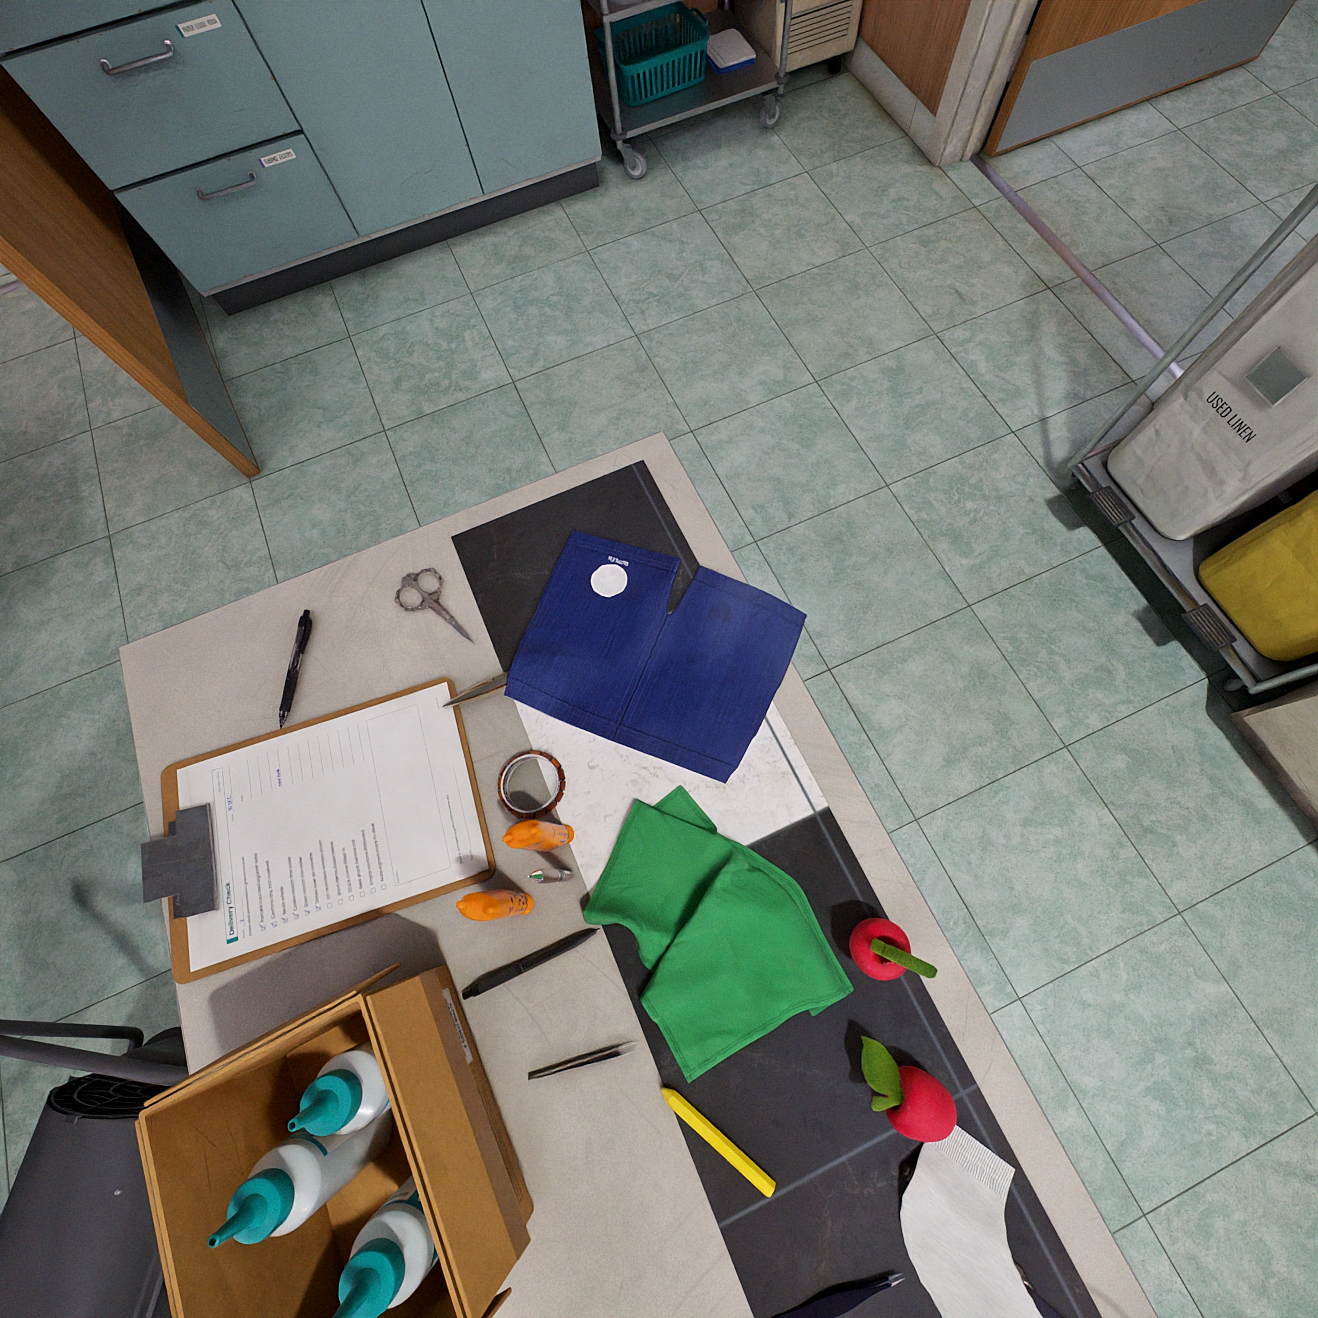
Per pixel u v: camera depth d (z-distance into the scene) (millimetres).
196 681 672
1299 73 2055
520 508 728
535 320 1829
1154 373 1205
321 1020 427
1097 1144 1137
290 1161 423
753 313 1807
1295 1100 1147
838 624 1485
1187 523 1322
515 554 707
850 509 1585
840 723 1407
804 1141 517
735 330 1789
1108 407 1656
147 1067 697
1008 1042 1194
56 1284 738
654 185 1995
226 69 1385
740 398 1710
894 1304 481
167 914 595
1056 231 1868
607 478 735
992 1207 491
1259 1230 1088
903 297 1806
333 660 674
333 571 710
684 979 547
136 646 688
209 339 1851
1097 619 1465
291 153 1559
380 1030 423
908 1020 543
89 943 1313
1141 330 1732
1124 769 1351
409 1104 412
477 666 666
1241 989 1208
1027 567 1515
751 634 661
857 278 1836
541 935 577
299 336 1842
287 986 571
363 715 648
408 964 573
